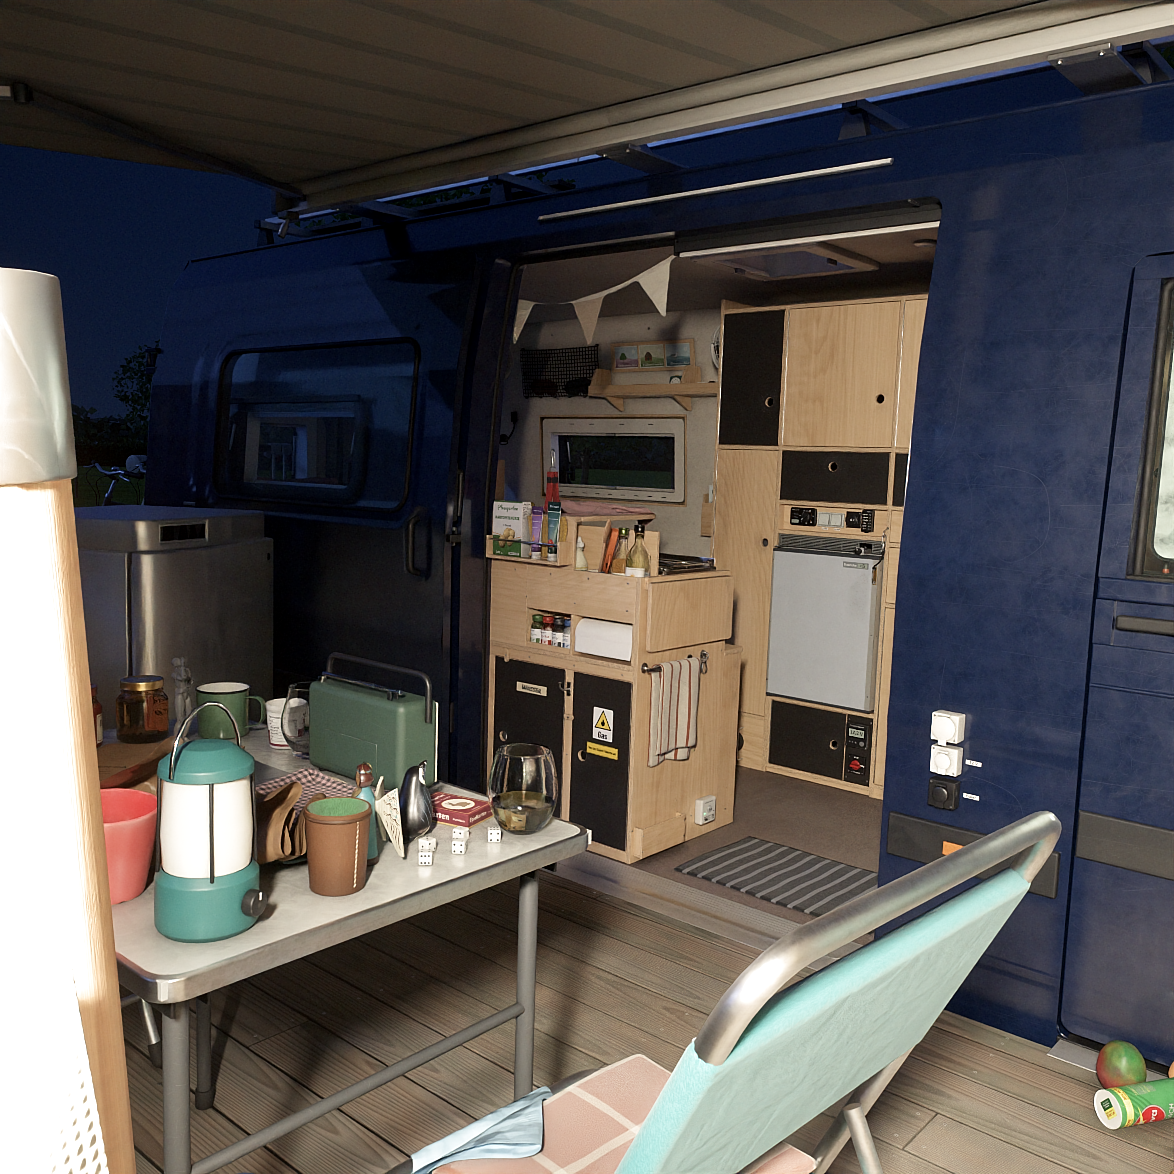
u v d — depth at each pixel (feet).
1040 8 7.162
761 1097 2.555
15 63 7.826
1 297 0.497
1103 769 7.258
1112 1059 6.779
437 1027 7.442
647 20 7.300
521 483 19.069
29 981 0.547
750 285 14.102
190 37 7.391
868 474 12.793
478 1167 3.309
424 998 7.834
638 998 7.940
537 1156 3.354
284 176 12.316
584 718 10.847
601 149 9.743
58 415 0.529
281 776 5.254
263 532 12.231
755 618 13.936
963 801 7.901
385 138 10.555
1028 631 7.513
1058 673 7.402
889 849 8.257
